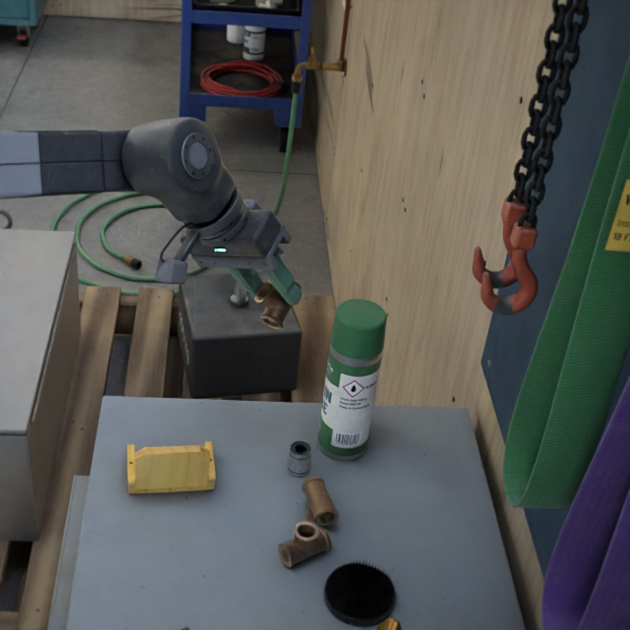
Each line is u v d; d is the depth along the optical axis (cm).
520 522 120.3
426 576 116.1
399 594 113.6
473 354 145.6
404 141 206.6
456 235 158.8
